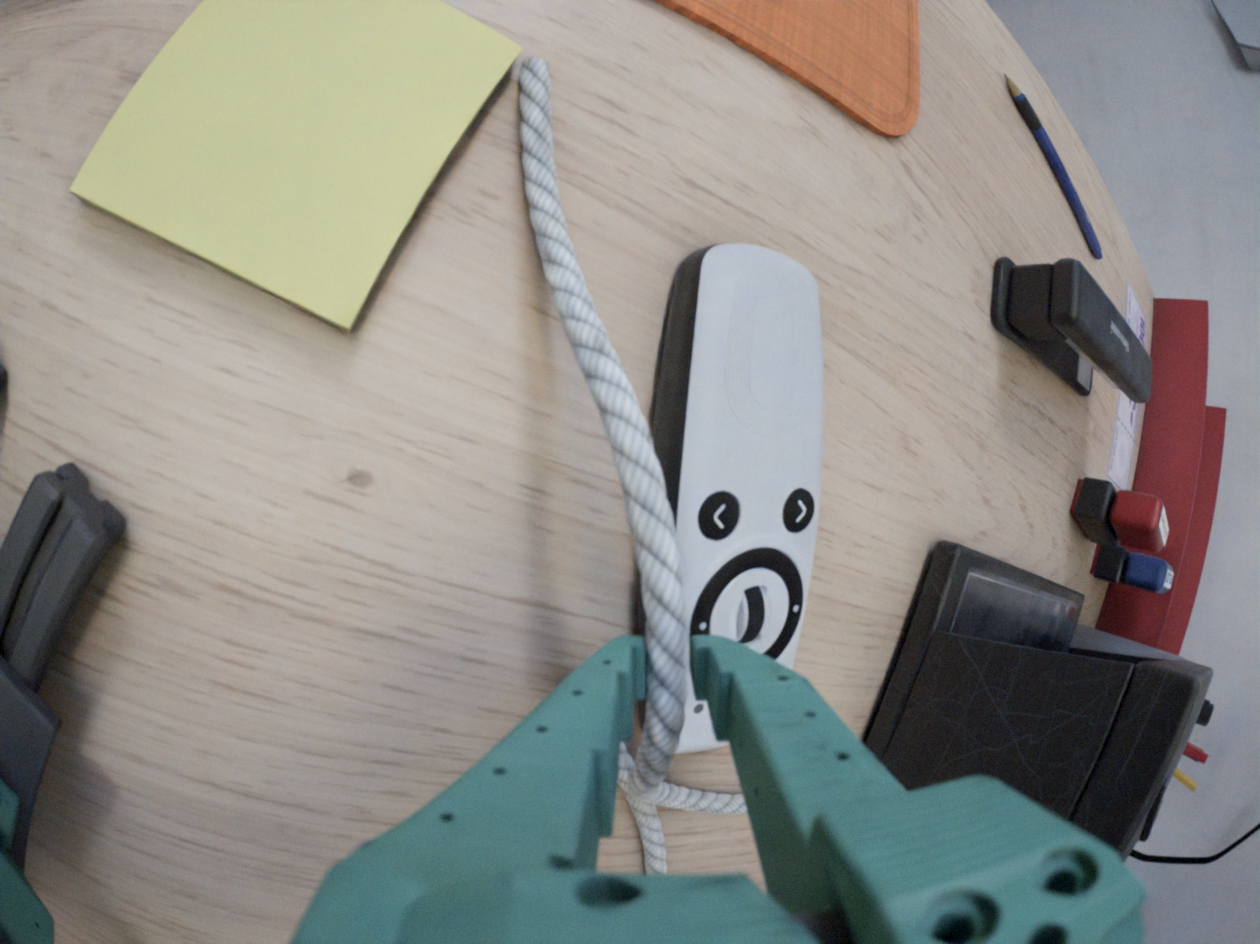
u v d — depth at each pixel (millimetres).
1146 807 109
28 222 69
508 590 139
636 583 155
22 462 79
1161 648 460
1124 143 617
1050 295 200
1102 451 317
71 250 78
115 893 88
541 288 132
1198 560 446
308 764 119
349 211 101
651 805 162
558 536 143
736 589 144
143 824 97
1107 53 624
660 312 147
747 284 135
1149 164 575
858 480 191
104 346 87
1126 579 310
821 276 171
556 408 138
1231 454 446
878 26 168
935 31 189
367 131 100
